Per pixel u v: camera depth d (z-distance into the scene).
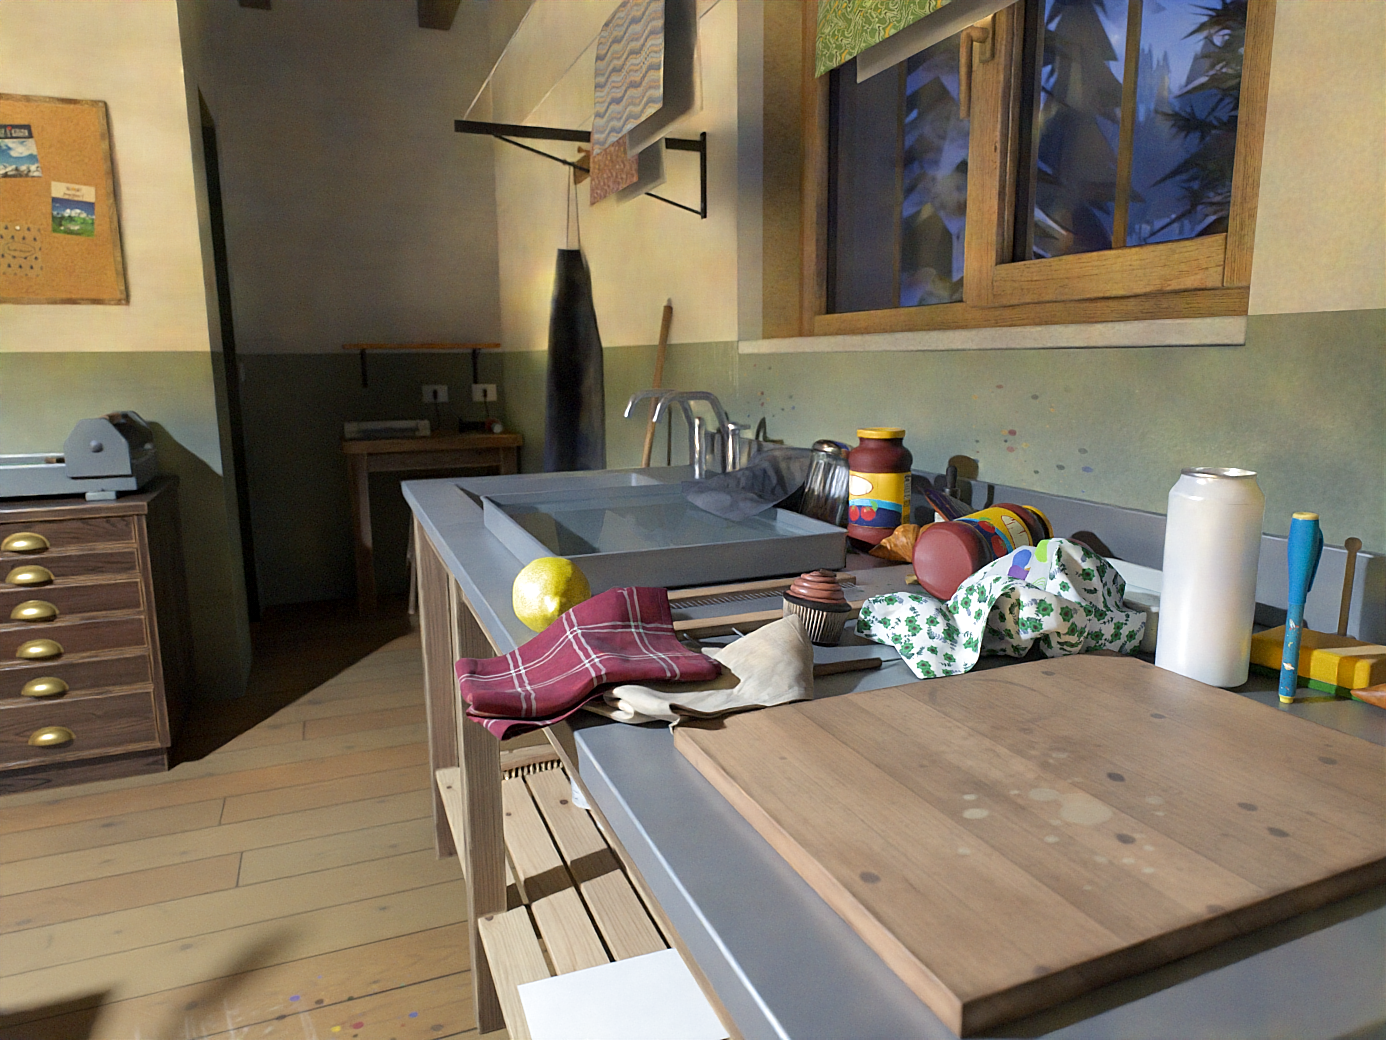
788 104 1.957
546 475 2.091
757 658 0.723
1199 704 0.651
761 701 0.674
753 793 0.525
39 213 2.723
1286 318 0.864
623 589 0.790
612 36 1.278
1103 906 0.415
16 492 2.405
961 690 0.683
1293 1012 0.369
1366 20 0.781
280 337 4.176
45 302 2.757
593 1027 1.279
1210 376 0.942
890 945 0.396
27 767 2.452
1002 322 1.430
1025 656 0.807
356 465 3.984
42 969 1.746
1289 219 0.855
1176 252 1.108
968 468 1.309
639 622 0.774
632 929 1.498
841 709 0.648
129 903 1.956
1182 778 0.538
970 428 1.298
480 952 1.541
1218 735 0.598
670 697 0.675
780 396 1.829
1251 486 0.695
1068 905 0.416
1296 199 0.847
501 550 1.276
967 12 0.844
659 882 0.492
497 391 4.580
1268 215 0.873
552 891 1.607
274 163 4.060
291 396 4.231
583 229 3.055
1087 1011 0.371
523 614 0.859
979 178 1.423
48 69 2.687
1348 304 0.811
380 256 4.281
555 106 3.275
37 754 2.422
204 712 3.018
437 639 2.033
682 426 2.342
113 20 2.727
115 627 2.445
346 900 1.959
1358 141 0.794
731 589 1.002
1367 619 0.799
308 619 4.093
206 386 2.968
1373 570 0.791
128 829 2.266
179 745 2.760
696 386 2.235
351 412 4.339
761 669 0.710
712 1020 1.290
